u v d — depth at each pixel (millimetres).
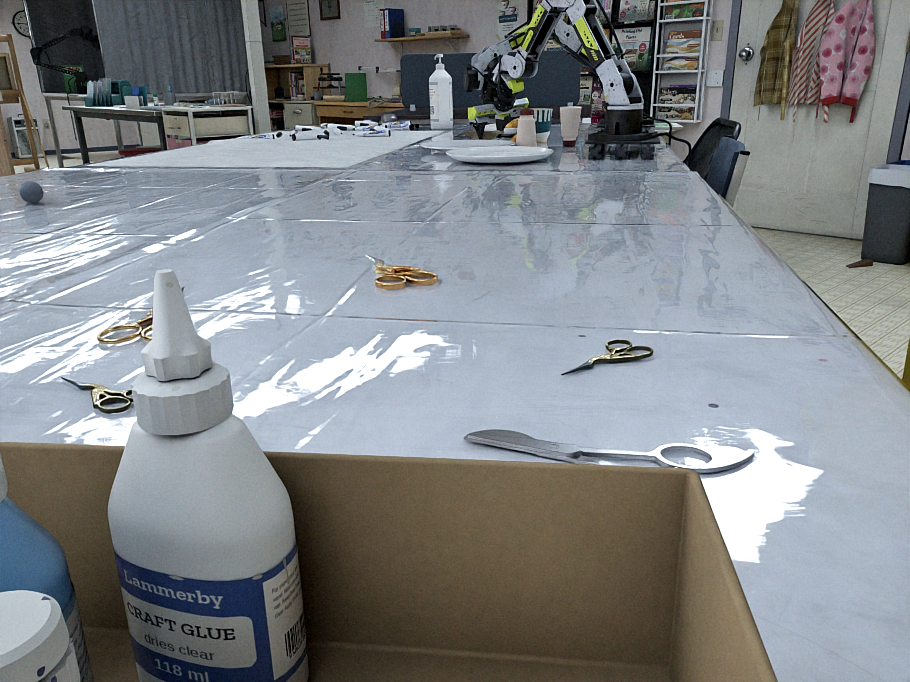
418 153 2109
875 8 4016
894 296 3296
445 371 553
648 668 269
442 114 2958
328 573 272
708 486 394
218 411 223
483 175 1624
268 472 232
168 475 222
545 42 2130
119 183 1589
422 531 261
